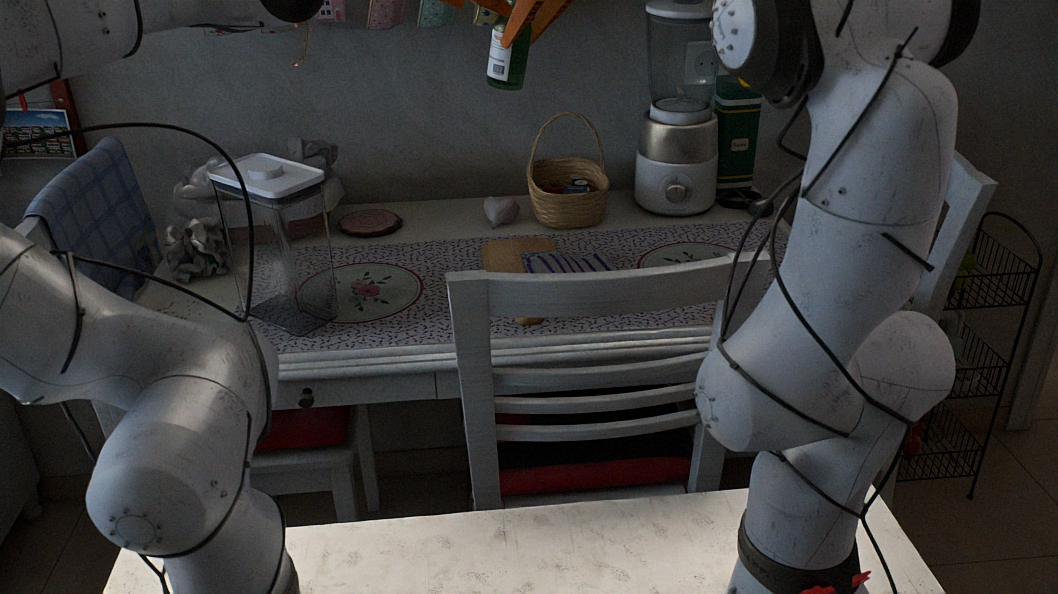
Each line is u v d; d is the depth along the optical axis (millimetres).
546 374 1226
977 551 1921
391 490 2126
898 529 1108
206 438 700
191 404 718
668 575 1047
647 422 1299
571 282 1117
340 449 1552
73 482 2088
